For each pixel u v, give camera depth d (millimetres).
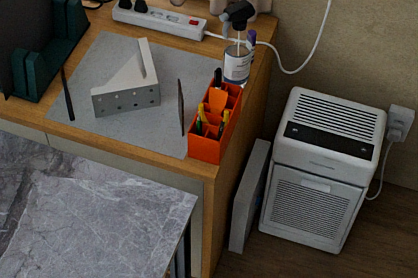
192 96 1454
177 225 1065
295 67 1762
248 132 1668
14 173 1125
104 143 1365
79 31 1545
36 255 1023
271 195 1701
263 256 1849
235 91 1377
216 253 1731
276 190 1673
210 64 1519
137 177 1125
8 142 1169
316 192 1610
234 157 1528
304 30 1642
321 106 1561
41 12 1452
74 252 1028
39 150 1158
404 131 1758
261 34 1591
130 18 1585
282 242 1879
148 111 1423
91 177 1123
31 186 1108
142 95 1388
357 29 1575
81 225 1061
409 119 1713
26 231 1051
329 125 1523
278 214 1765
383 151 1910
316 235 1785
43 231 1052
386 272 1819
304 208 1690
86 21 1569
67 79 1482
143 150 1355
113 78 1424
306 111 1549
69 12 1493
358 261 1841
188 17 1570
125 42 1563
